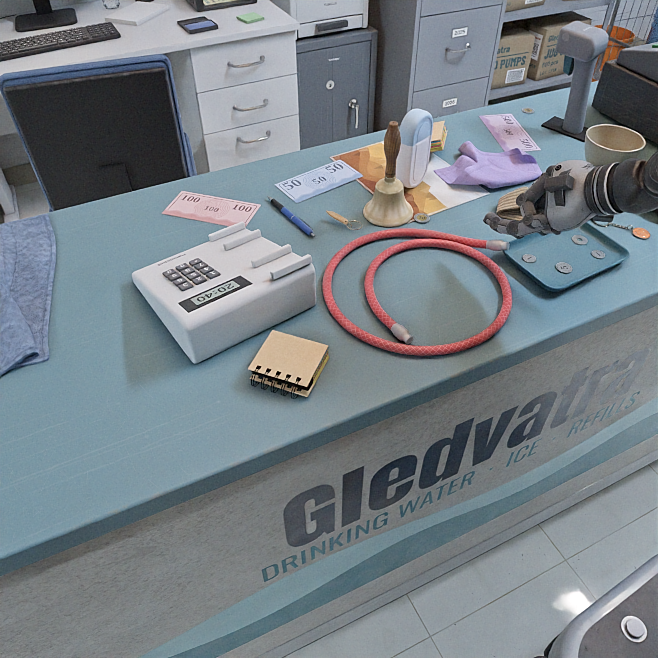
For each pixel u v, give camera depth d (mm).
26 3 2259
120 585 735
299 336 765
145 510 612
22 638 716
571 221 701
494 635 1329
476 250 871
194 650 989
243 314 726
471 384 797
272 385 702
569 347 859
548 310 797
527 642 1317
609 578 1417
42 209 2569
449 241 886
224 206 977
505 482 1126
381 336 764
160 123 1573
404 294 821
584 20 3126
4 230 931
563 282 832
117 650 858
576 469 1282
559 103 1254
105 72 1455
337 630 1340
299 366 699
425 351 731
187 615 883
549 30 3028
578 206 689
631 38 3278
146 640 879
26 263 871
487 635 1329
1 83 1408
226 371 724
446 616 1360
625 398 1121
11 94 1407
